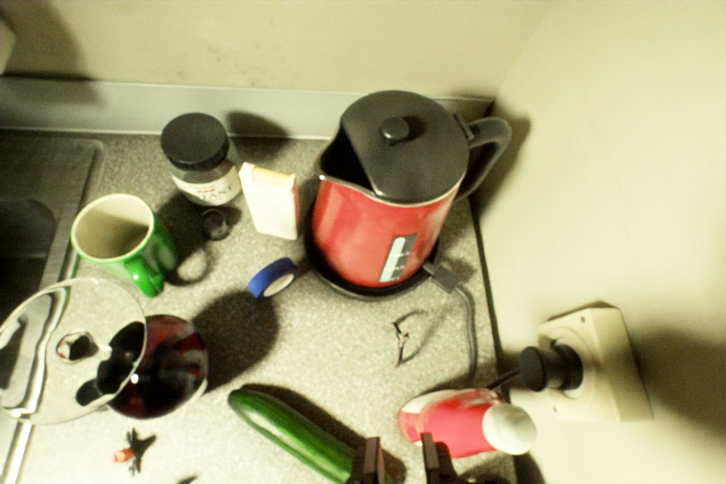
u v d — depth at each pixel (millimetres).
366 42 444
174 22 410
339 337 477
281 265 446
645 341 291
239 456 416
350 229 374
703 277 248
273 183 400
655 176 283
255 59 459
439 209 345
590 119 349
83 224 409
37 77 466
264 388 445
